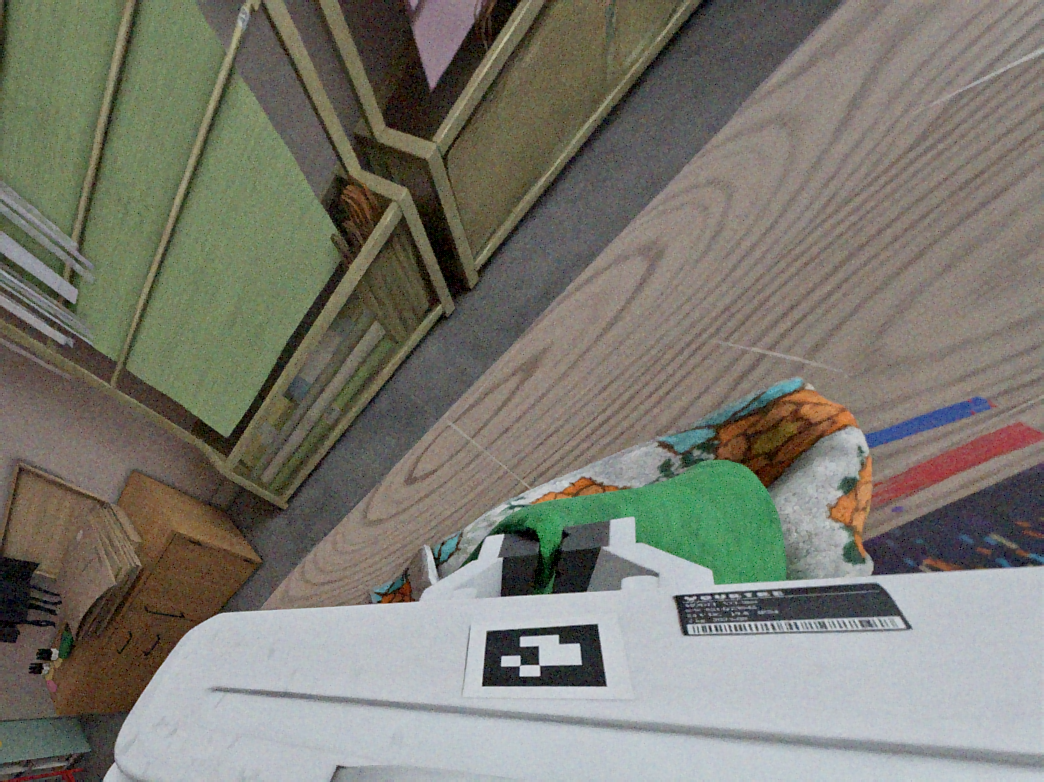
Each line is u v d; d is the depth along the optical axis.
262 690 0.085
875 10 0.159
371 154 0.801
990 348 0.149
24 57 0.558
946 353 0.155
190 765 0.077
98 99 0.609
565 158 0.756
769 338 0.184
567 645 0.062
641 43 0.702
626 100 0.721
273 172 0.735
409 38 0.690
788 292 0.179
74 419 1.091
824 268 0.172
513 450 0.258
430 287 0.888
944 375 0.156
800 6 0.589
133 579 1.243
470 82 0.633
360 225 0.820
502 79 0.650
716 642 0.054
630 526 0.087
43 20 0.539
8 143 0.615
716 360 0.196
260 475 1.265
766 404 0.177
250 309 0.910
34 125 0.609
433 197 0.772
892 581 0.051
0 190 0.652
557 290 0.813
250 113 0.669
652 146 0.704
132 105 0.624
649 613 0.060
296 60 0.631
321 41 0.684
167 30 0.578
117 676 1.882
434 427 0.291
